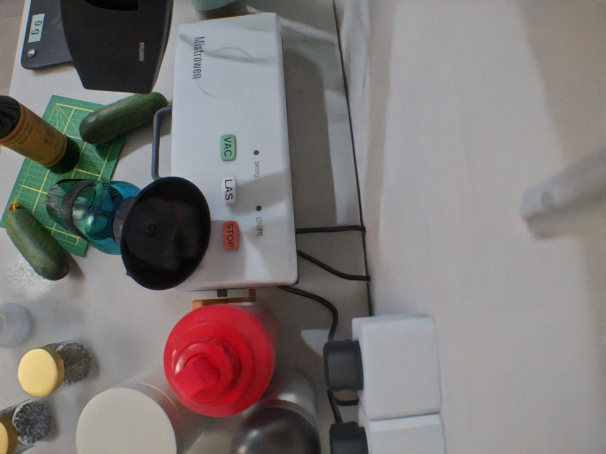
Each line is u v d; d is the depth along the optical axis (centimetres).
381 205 37.8
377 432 21.9
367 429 23.0
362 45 39.4
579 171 9.0
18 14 170.0
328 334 44.1
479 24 14.0
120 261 50.1
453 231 19.4
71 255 50.6
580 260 9.7
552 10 9.7
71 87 56.1
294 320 47.9
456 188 18.6
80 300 49.2
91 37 25.3
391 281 35.6
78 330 48.4
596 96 8.5
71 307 49.1
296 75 54.7
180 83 46.2
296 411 28.3
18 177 52.9
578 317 9.8
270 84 45.7
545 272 11.4
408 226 28.3
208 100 45.6
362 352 23.7
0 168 53.8
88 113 54.5
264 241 41.8
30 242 46.1
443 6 17.3
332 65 54.9
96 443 30.5
